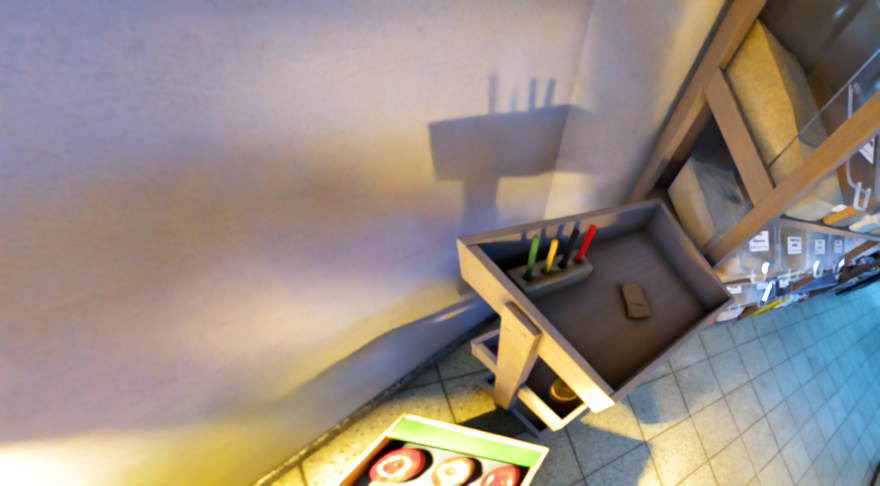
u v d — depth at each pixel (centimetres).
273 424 58.0
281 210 32.9
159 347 33.2
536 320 37.5
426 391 96.0
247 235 32.1
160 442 41.7
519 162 59.2
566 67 50.8
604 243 59.5
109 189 22.8
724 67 57.2
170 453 44.3
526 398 70.6
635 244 65.0
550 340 38.6
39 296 23.9
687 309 69.2
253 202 30.4
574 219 46.2
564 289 50.5
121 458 38.9
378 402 86.1
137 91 20.8
